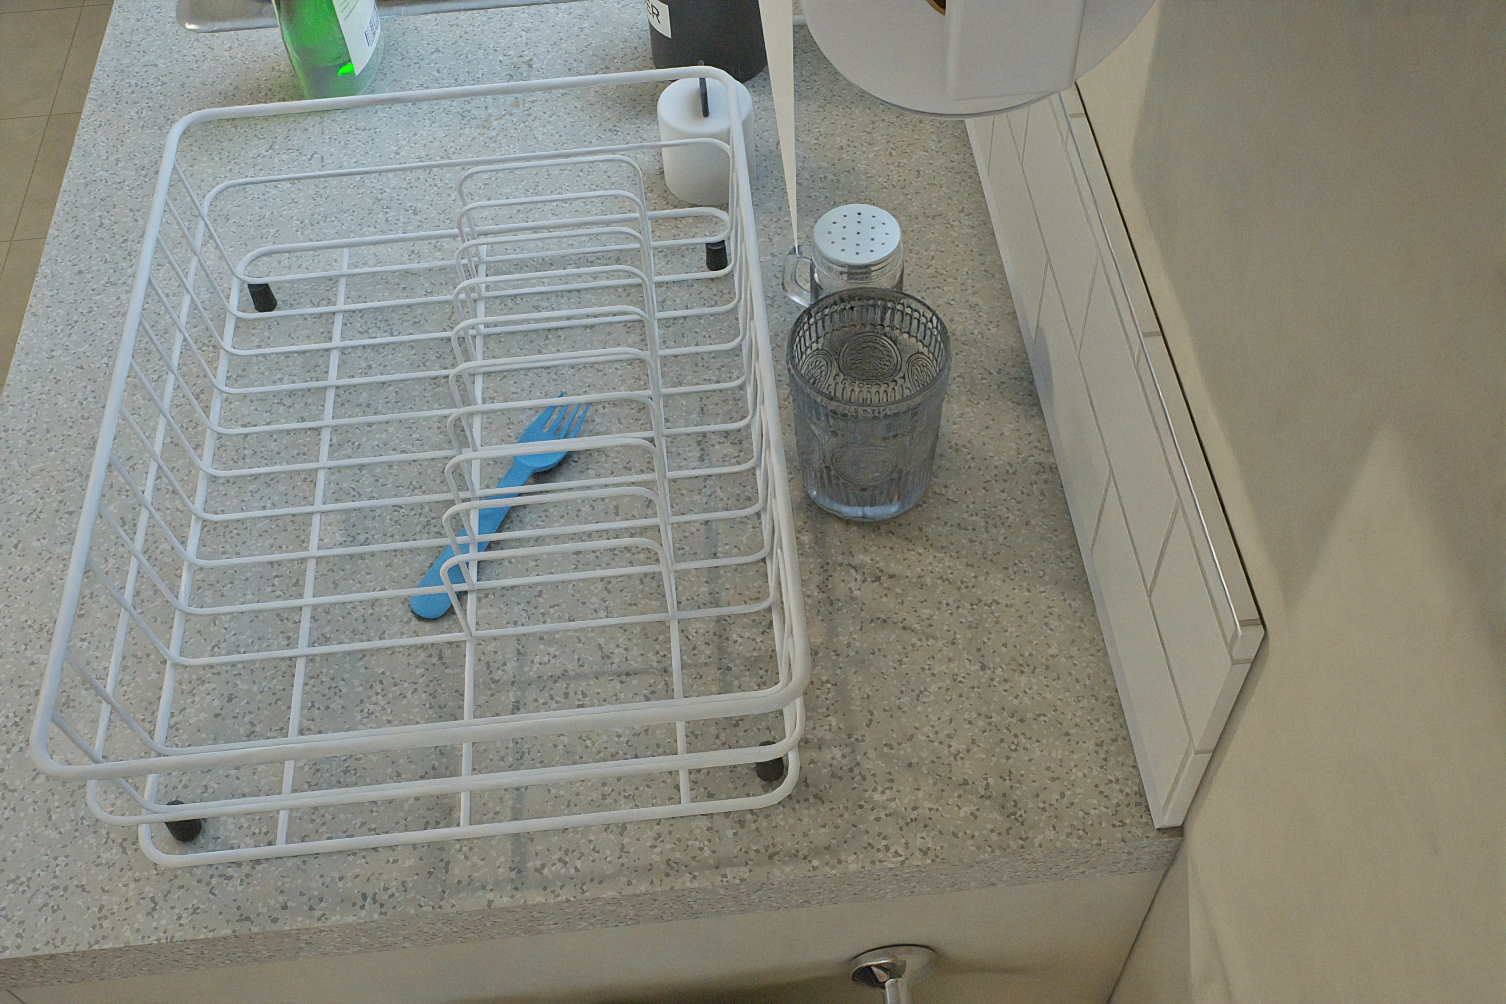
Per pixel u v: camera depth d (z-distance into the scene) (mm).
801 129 1009
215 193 879
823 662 759
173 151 827
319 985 746
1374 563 465
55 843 714
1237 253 558
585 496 705
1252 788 599
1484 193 379
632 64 1058
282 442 860
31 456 860
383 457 820
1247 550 578
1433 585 427
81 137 1031
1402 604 448
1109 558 750
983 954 799
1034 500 816
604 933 727
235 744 716
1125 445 700
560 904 691
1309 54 477
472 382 882
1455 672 419
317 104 846
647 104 1031
